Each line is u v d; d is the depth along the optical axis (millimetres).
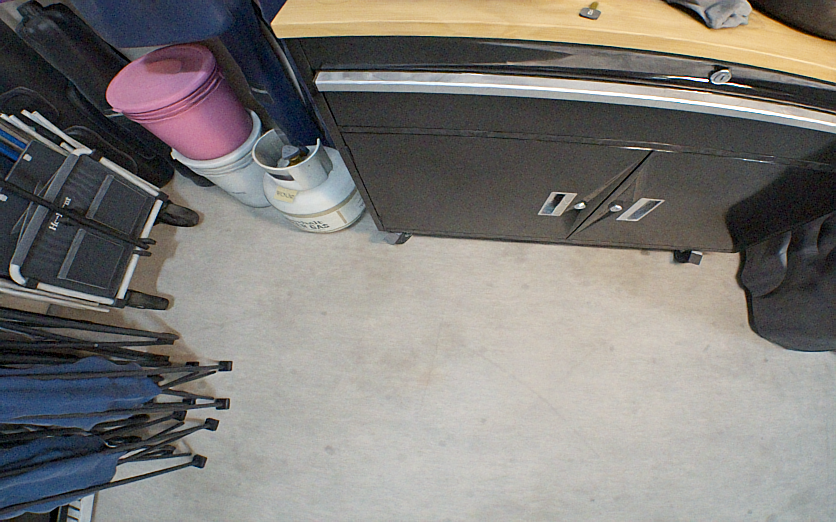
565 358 1092
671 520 863
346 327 1158
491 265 1236
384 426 1022
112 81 798
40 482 488
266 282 1234
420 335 1139
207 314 1188
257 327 1165
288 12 401
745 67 387
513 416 1023
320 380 1086
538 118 541
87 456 589
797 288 922
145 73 802
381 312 1176
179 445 999
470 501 923
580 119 533
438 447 992
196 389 1077
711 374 1045
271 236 1314
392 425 1023
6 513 422
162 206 1168
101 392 635
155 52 842
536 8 386
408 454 986
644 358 1080
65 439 609
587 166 661
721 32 369
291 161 976
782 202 702
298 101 1030
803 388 999
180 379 988
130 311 1199
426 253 1264
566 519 888
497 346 1116
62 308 1208
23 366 1050
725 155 574
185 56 824
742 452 932
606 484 925
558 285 1197
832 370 1014
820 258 855
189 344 1143
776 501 851
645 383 1046
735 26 367
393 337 1139
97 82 823
